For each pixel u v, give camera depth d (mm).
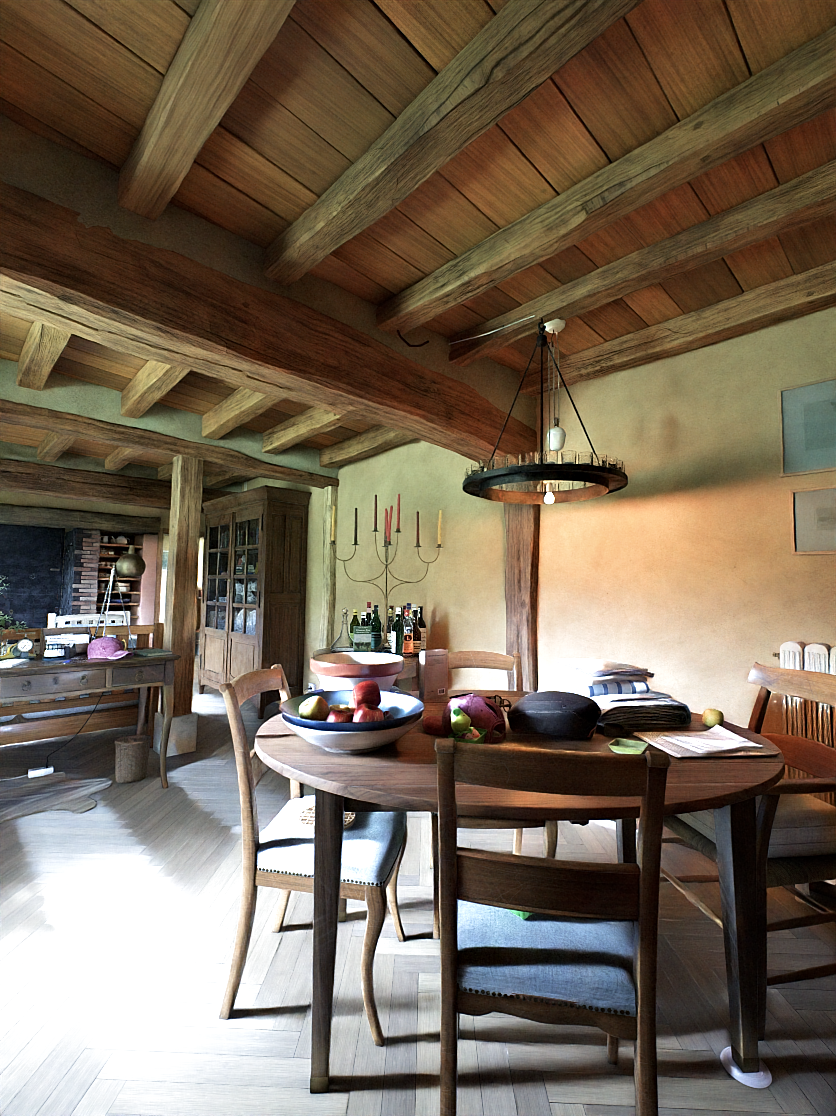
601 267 2130
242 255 2076
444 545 3679
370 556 4290
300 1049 1327
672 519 2554
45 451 4497
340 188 1733
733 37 1257
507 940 1064
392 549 4091
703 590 2433
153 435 3608
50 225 1675
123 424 3507
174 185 1704
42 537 7242
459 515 3590
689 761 1320
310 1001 1481
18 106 1584
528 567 3069
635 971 972
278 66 1401
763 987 1378
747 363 2355
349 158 1666
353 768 1231
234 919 1840
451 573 3614
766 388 2295
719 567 2390
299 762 1267
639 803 1055
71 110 1582
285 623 4815
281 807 2779
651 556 2618
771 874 1424
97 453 4975
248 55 1284
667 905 1962
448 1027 1003
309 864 1398
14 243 1610
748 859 1305
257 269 2102
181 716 3650
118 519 7176
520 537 3129
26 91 1534
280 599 4785
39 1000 1470
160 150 1567
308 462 4484
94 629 3520
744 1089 1238
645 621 2621
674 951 1711
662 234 1925
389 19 1277
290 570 4874
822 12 1196
